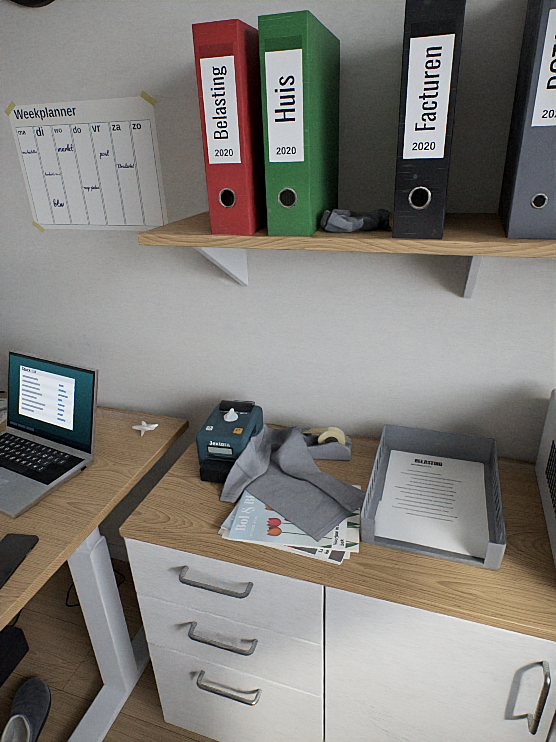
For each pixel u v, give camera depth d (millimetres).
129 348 1447
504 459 1180
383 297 1143
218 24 754
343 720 1046
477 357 1130
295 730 1119
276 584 938
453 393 1184
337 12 944
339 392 1283
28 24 1146
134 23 1070
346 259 1134
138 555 1038
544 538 950
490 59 898
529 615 803
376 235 829
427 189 754
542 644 794
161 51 1076
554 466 952
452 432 1227
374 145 1018
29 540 986
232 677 1112
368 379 1241
